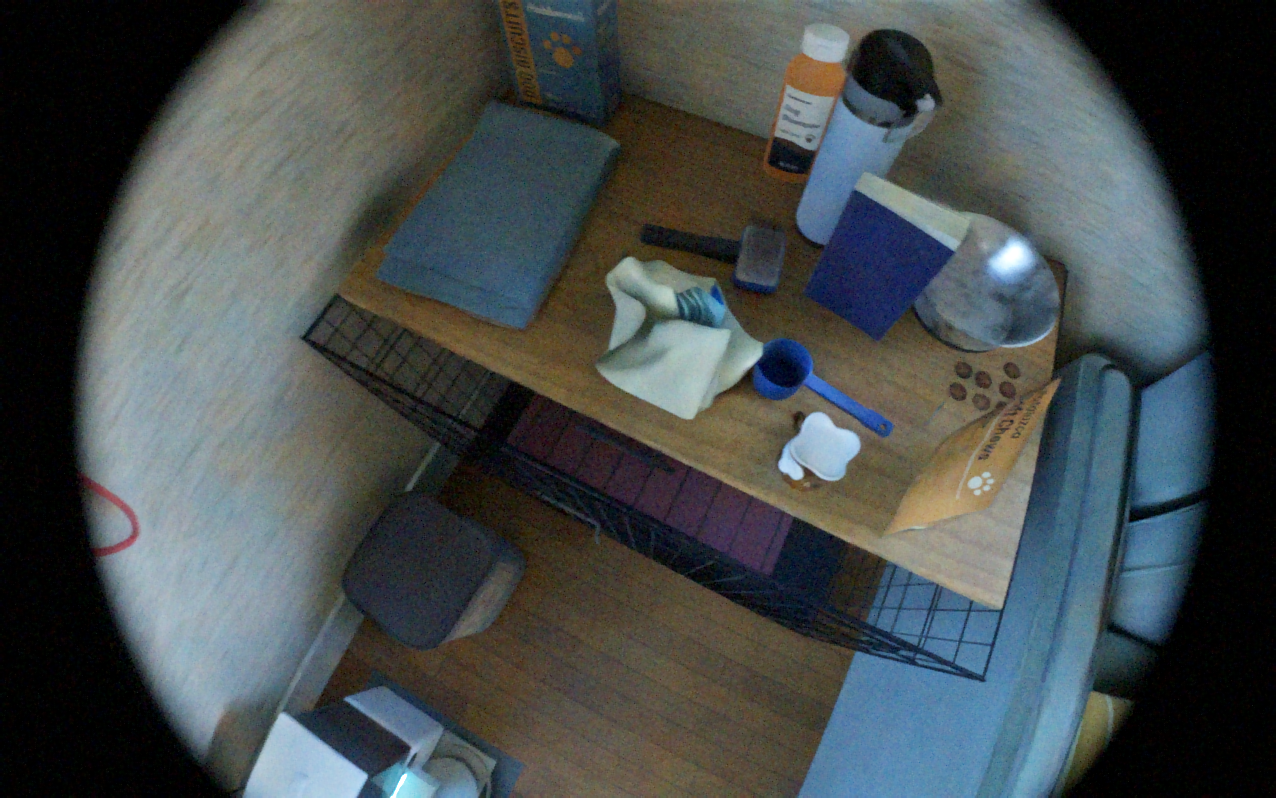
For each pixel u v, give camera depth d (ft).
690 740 3.293
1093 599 1.750
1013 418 1.245
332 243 2.073
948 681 2.105
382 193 2.208
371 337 2.564
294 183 1.771
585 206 2.089
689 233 2.055
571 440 3.979
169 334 1.544
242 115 1.452
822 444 1.559
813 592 3.591
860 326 1.935
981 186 2.117
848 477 1.746
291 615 2.815
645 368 1.727
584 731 3.319
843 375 1.884
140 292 1.379
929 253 1.455
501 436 4.032
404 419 3.155
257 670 2.667
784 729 3.307
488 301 1.886
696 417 1.830
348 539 3.097
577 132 2.087
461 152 2.143
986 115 1.835
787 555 3.686
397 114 2.070
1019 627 1.826
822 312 1.981
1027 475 1.737
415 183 2.370
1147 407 2.045
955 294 1.996
